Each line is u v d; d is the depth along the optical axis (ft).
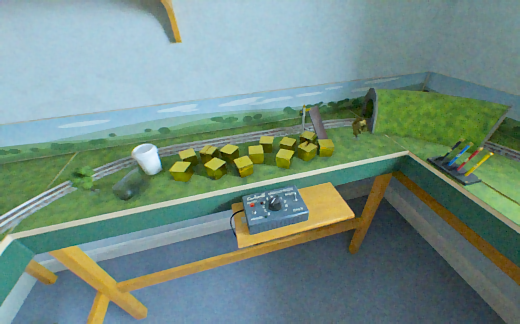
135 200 2.205
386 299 3.795
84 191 2.342
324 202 2.417
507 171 2.374
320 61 3.287
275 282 4.090
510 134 2.940
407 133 3.023
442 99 2.846
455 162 2.534
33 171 2.672
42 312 3.812
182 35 2.617
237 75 3.077
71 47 2.406
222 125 3.381
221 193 2.310
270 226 2.091
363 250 4.554
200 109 3.132
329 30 3.049
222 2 2.530
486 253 3.369
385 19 3.171
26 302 3.953
